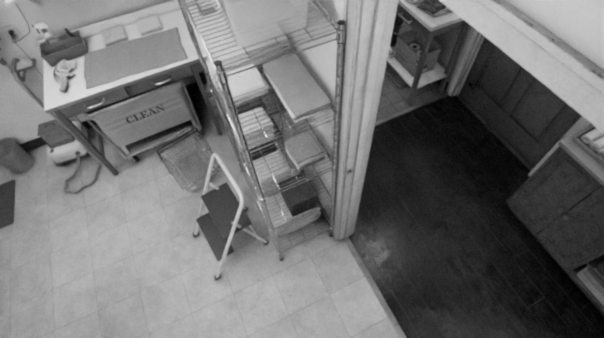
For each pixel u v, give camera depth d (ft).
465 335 7.205
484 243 8.308
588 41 1.556
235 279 8.051
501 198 8.963
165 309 7.722
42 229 8.934
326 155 6.514
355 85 4.132
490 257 8.111
